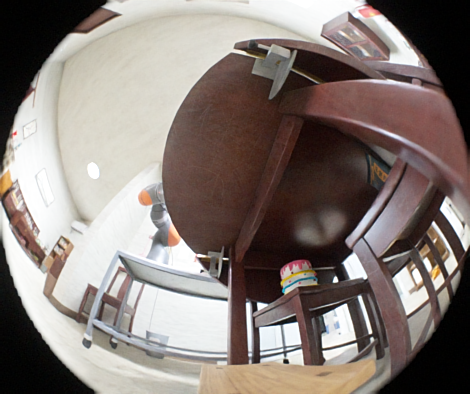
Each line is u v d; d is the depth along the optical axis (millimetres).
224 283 637
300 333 263
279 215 571
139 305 1096
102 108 1591
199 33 1104
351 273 2005
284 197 520
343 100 110
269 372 102
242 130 383
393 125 55
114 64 1108
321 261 733
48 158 1356
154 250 918
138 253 1618
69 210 2619
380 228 164
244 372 114
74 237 2617
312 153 419
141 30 795
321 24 576
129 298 1105
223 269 701
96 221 1032
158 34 971
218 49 1329
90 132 1807
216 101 332
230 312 413
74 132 1669
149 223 2088
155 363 451
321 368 66
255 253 696
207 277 782
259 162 442
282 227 613
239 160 437
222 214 563
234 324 376
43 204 1378
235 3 562
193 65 1471
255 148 415
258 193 470
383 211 163
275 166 362
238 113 354
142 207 1984
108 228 1150
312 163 440
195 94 316
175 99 1782
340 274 655
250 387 57
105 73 1156
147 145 2191
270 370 112
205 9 698
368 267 165
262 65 267
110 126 1853
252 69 278
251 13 779
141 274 847
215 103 336
